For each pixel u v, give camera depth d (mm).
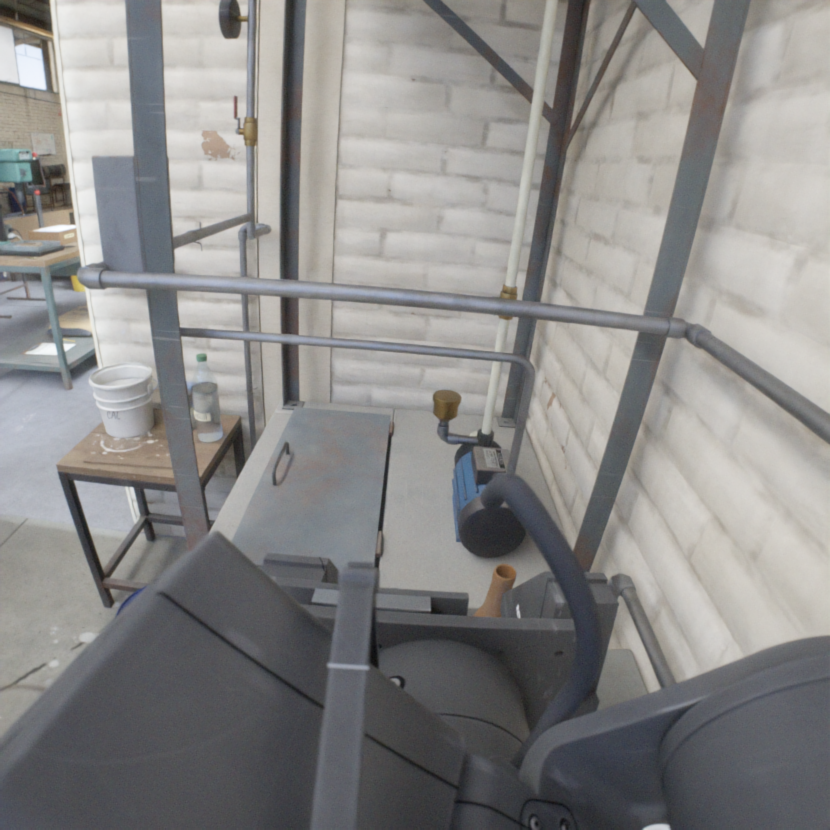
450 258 1492
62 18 1139
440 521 1128
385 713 71
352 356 1636
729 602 543
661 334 625
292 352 1499
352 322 1580
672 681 579
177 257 1468
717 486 596
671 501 703
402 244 1471
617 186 970
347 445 1367
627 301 917
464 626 154
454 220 1439
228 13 977
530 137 862
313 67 1235
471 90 1274
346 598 69
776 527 485
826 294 433
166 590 58
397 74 1255
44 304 4593
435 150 1347
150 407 1540
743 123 560
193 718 51
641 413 741
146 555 1871
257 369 1654
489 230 1453
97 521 1997
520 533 977
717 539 586
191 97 1261
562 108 1195
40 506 2020
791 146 477
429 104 1289
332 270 1504
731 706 67
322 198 1402
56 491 2127
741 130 564
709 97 538
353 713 57
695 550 633
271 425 1432
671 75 752
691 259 687
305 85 1256
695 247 677
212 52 1206
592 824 88
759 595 498
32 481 2163
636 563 791
